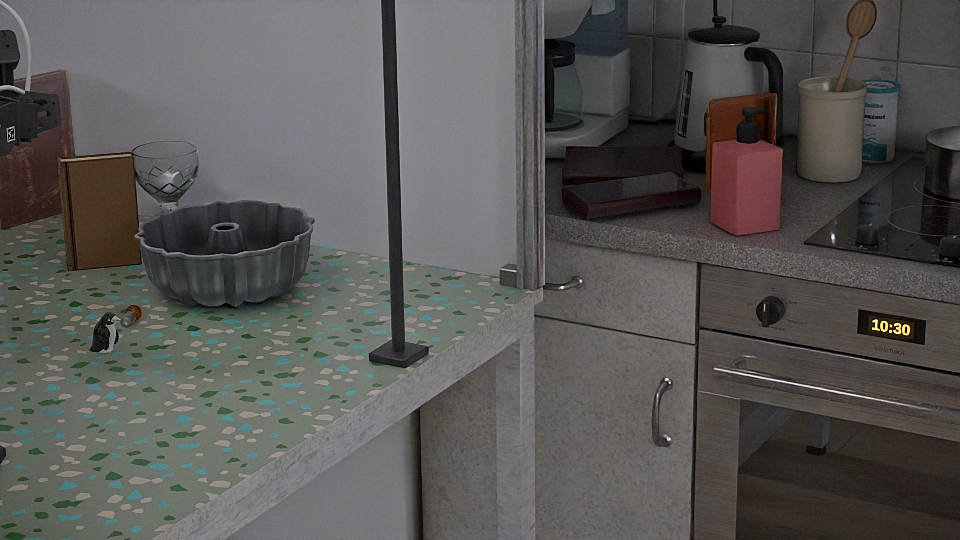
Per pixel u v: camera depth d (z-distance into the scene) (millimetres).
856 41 3078
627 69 3330
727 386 2869
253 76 2978
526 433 2873
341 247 2992
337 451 2400
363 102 2888
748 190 2778
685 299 2859
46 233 3096
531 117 2714
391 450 3206
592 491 3049
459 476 3175
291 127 2970
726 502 2931
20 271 2919
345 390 2455
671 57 3386
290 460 2289
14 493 2180
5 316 2732
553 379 3022
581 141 3190
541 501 3105
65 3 3126
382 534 3272
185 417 2380
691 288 2848
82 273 2906
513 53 2732
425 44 2802
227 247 2781
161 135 3108
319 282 2852
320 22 2884
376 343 2611
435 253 2905
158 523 2103
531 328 2834
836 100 2999
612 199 2868
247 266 2702
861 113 3028
